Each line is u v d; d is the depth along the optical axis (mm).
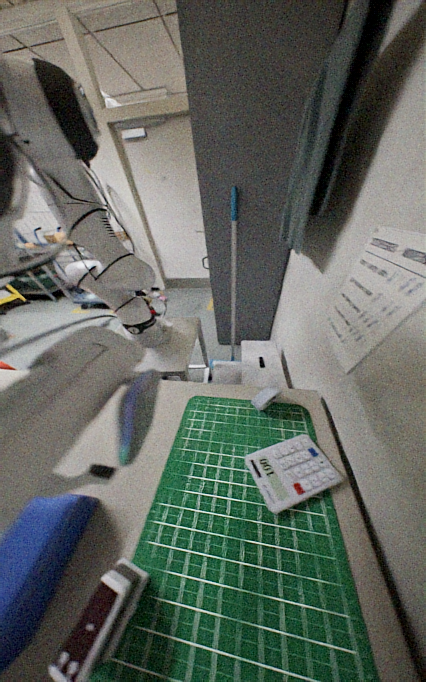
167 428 426
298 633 212
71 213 386
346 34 292
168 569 256
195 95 625
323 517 289
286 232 667
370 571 246
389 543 260
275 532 279
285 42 534
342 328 415
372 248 330
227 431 410
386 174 310
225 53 558
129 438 147
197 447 386
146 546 275
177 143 1758
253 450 375
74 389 149
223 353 1622
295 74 572
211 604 231
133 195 2078
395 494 255
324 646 205
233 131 679
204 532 283
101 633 188
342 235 445
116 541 283
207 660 203
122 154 1851
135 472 357
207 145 715
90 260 489
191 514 301
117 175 1933
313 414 434
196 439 400
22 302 2960
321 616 220
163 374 626
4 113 174
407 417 244
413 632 219
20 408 124
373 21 285
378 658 199
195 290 2955
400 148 283
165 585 245
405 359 252
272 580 243
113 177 1959
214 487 329
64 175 346
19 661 210
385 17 252
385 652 202
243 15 510
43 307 2736
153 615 227
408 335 250
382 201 315
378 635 210
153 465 365
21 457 112
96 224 414
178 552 268
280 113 634
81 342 168
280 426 412
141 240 2444
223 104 633
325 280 527
